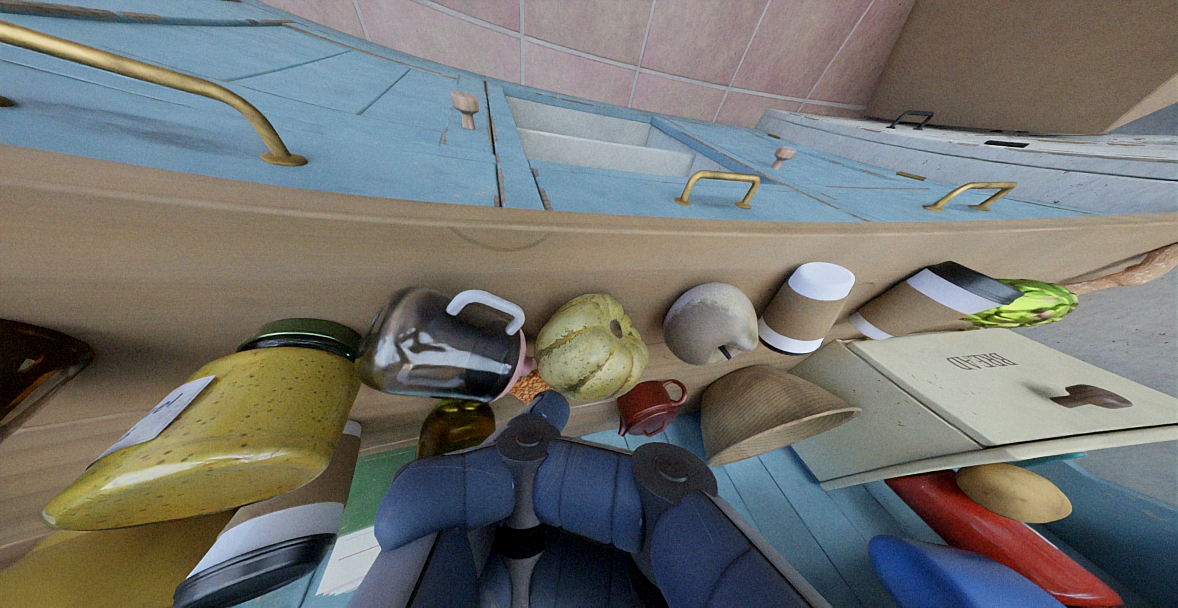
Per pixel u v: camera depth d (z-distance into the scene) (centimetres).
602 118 83.6
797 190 47.5
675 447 6.4
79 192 13.2
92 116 20.6
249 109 19.9
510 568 6.2
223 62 35.3
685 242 23.2
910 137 72.9
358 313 19.9
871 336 40.2
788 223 28.2
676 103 94.5
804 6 87.9
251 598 23.2
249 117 20.0
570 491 5.5
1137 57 77.8
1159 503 54.0
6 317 16.0
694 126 86.8
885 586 35.6
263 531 21.7
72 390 19.5
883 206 46.5
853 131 81.9
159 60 30.9
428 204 17.9
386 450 36.0
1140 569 55.9
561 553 6.3
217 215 14.3
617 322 22.7
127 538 27.7
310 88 36.9
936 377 44.7
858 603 45.2
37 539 29.0
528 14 72.1
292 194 15.7
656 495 5.0
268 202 14.8
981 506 42.0
